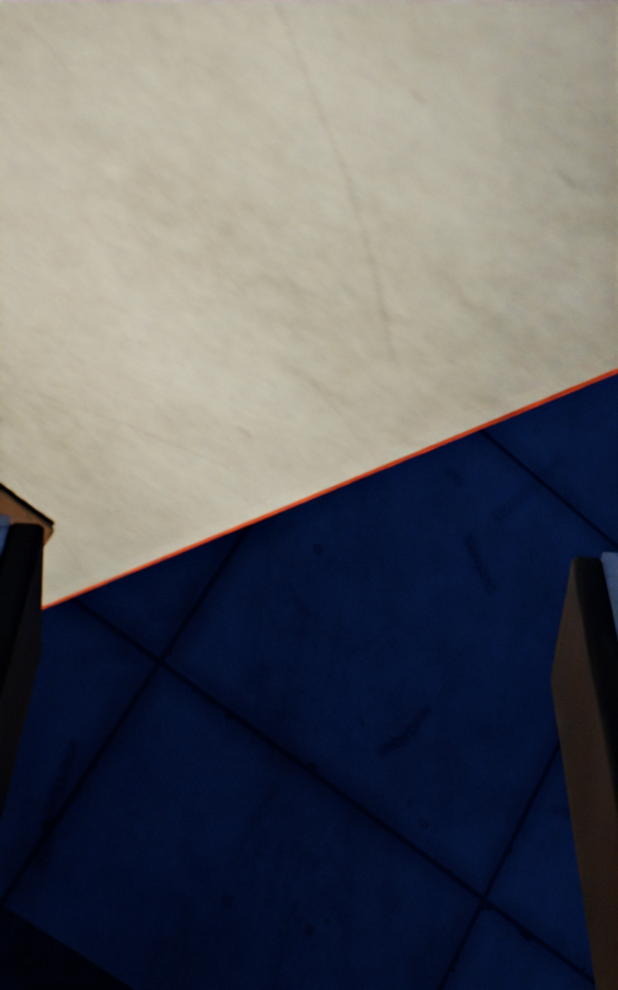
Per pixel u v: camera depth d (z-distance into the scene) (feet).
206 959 4.346
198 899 4.366
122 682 4.375
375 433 1.017
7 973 4.084
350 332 0.947
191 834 4.390
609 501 5.354
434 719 4.844
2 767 0.350
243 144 0.859
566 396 5.350
